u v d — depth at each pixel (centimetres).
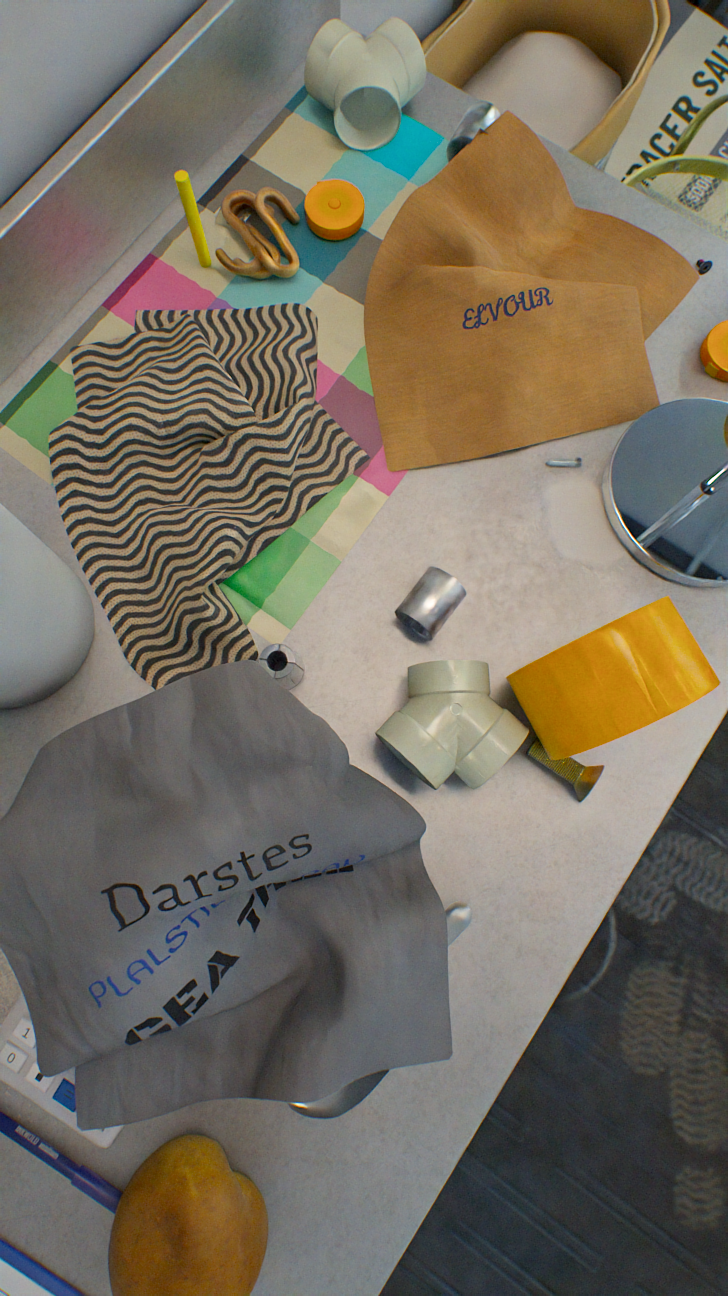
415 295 51.9
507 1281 113.6
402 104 56.8
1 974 43.7
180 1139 39.0
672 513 49.3
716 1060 121.0
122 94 47.4
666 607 38.8
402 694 47.8
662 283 53.0
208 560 45.8
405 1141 41.9
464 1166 117.0
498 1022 43.4
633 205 56.7
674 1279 113.9
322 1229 40.9
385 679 48.0
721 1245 115.0
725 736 133.2
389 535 50.3
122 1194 37.7
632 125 106.3
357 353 53.1
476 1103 42.4
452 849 45.6
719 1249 114.9
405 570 49.7
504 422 50.9
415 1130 42.1
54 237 48.5
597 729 37.6
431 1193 41.4
